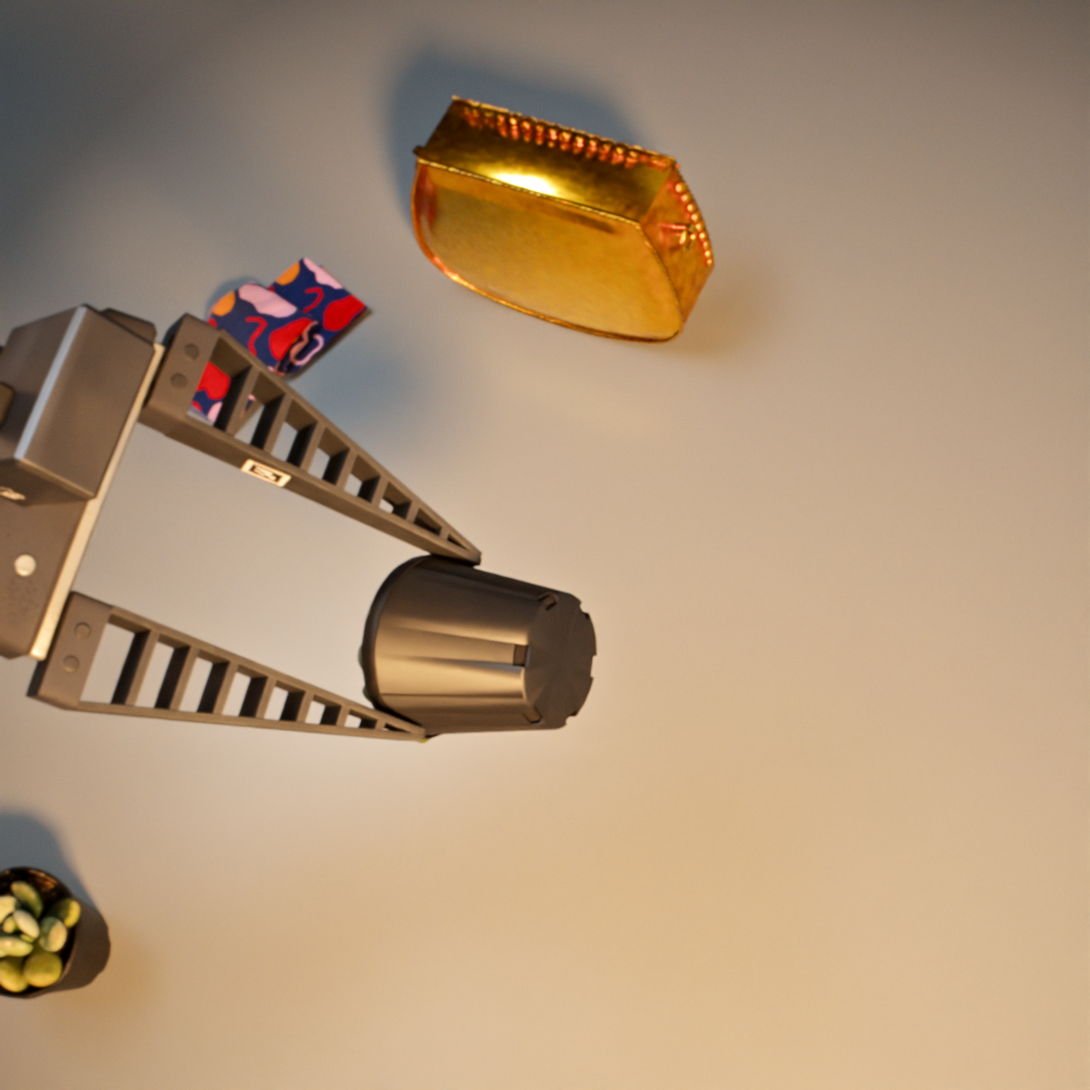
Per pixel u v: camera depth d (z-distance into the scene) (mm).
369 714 430
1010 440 719
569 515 710
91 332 289
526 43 786
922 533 707
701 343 733
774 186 757
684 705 686
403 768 680
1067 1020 649
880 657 691
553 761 680
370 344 736
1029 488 712
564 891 665
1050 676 688
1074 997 652
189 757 682
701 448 718
